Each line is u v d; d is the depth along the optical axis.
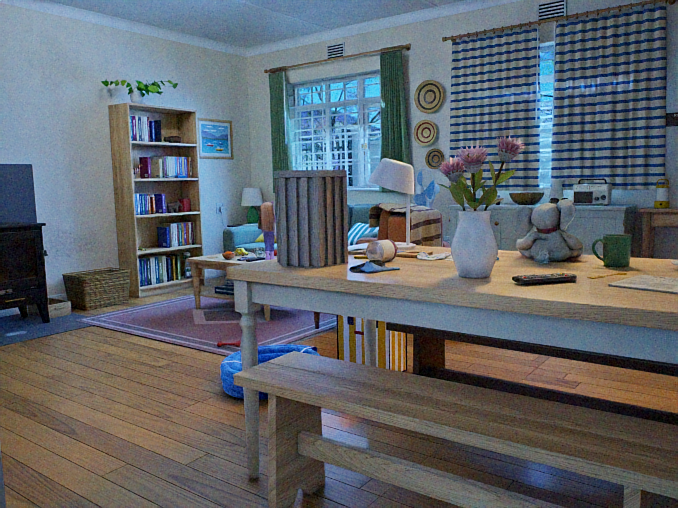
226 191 6.700
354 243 5.398
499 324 1.463
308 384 1.717
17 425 2.587
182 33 6.004
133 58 5.647
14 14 4.753
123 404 2.813
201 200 6.414
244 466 2.165
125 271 5.206
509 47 4.908
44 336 4.134
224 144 6.626
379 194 5.950
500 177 1.654
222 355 3.576
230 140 6.696
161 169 5.709
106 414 2.690
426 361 2.470
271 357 3.169
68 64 5.136
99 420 2.623
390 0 5.072
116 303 5.192
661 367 1.835
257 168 6.928
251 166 6.983
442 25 5.346
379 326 3.052
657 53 4.260
